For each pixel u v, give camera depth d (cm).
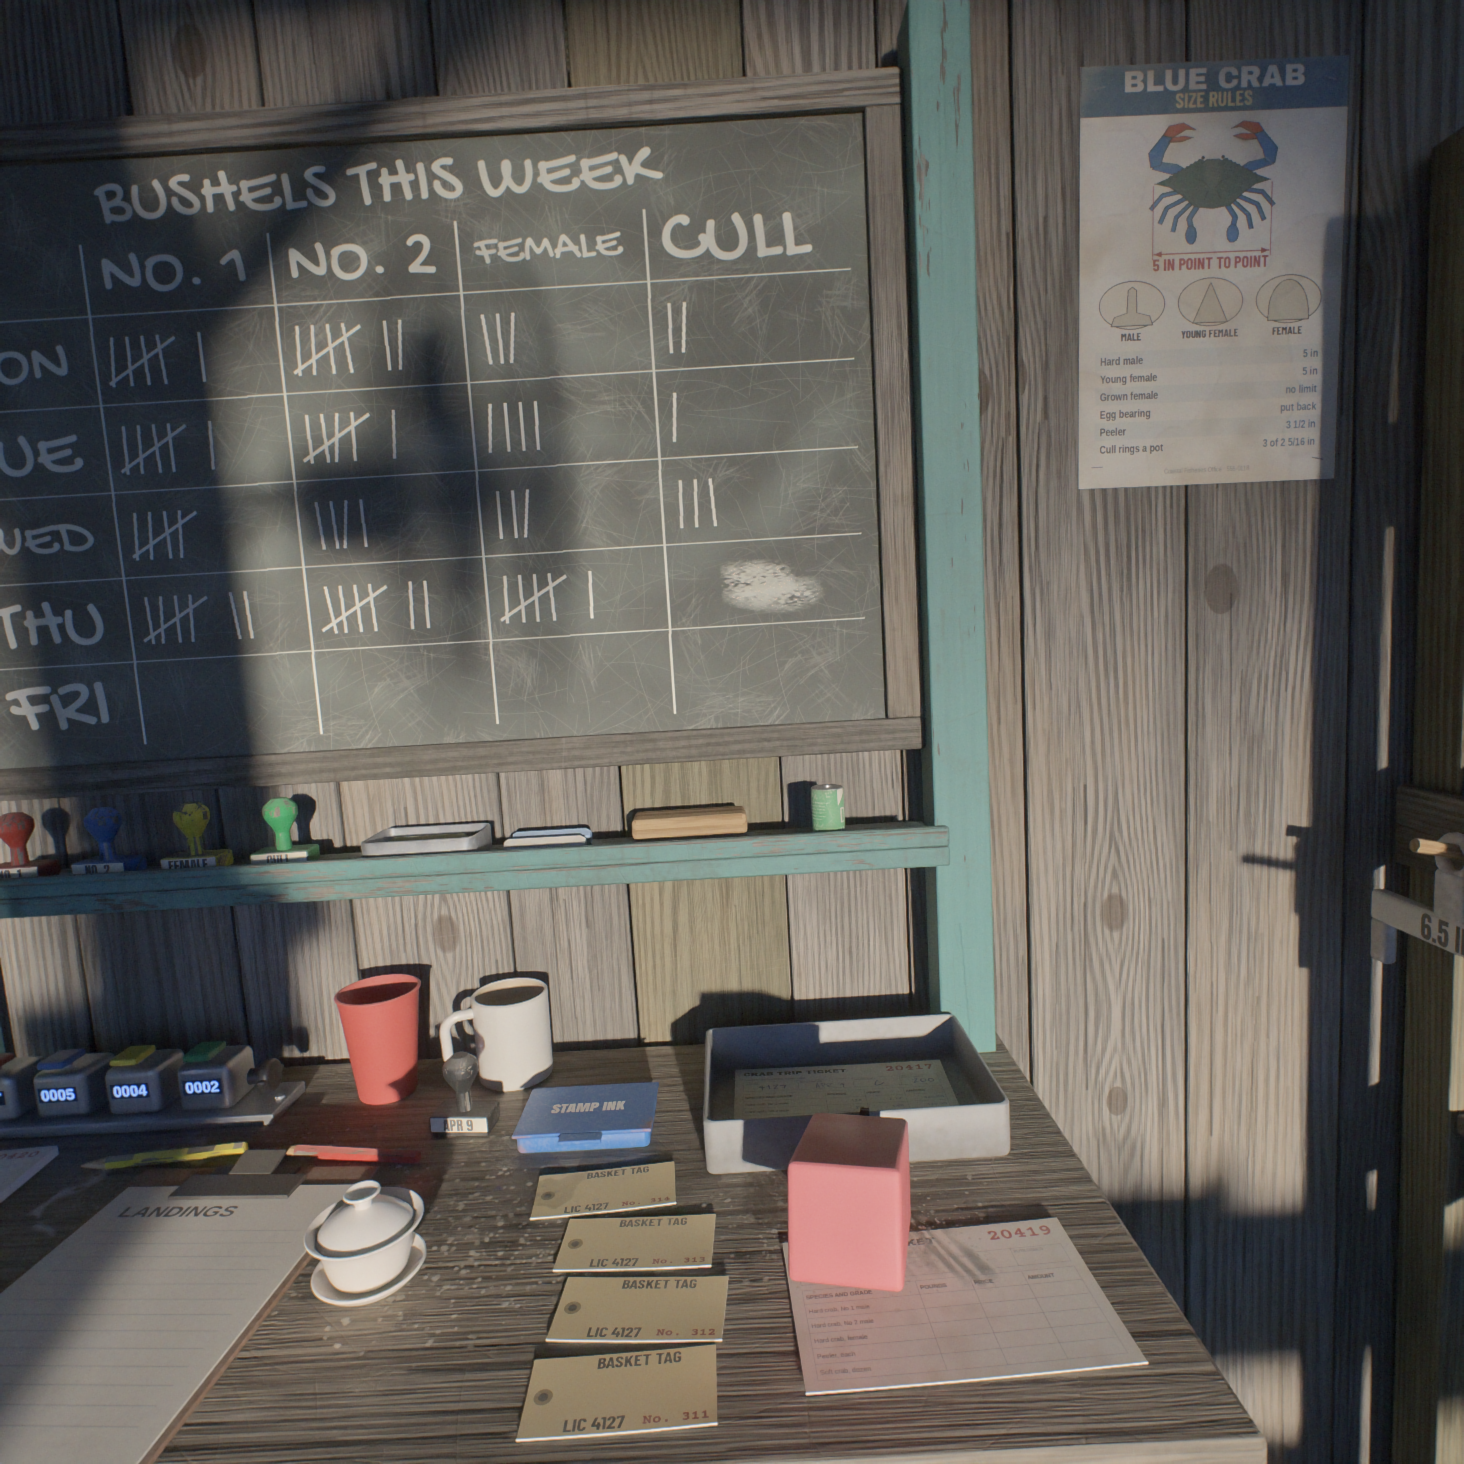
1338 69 93.7
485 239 92.7
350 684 98.1
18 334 93.9
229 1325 63.6
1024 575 100.0
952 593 92.7
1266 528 99.3
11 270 93.1
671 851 88.8
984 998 97.8
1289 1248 109.3
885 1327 60.4
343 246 92.8
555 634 97.4
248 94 94.3
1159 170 94.8
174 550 96.4
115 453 95.3
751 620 97.2
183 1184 80.5
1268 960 105.1
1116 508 99.0
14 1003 105.9
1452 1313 100.9
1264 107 94.1
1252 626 100.6
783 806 103.7
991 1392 55.0
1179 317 96.5
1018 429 98.8
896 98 90.0
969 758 94.7
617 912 104.5
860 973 105.3
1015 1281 63.9
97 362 94.2
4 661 97.8
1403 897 95.3
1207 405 97.6
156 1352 61.4
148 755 99.0
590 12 93.3
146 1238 73.8
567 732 98.6
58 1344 62.7
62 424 94.9
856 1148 64.6
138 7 93.3
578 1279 66.6
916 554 95.2
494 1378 58.2
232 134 90.5
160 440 95.1
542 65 93.9
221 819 104.1
